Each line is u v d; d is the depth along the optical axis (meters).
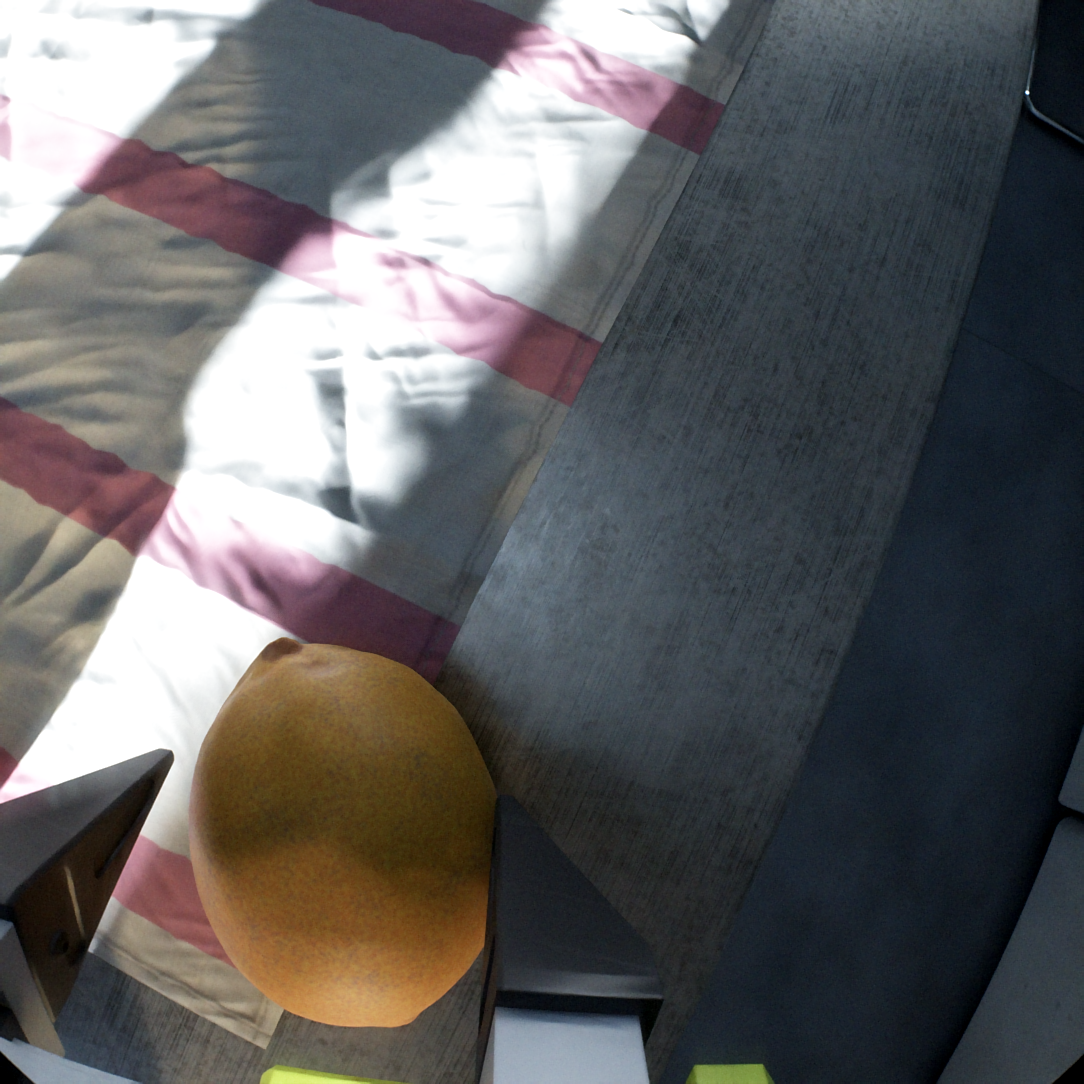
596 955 0.102
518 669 0.203
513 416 0.212
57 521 0.201
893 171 0.230
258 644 0.199
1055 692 1.113
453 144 0.224
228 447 0.208
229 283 0.215
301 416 0.210
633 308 0.219
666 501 0.211
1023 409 1.181
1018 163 1.254
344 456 0.209
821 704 0.204
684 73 0.231
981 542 1.144
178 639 0.200
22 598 0.199
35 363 0.210
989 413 1.177
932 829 1.075
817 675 0.206
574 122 0.227
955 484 1.157
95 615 0.200
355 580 0.204
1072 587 1.139
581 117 0.228
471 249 0.219
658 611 0.207
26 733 0.194
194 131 0.223
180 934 0.188
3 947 0.085
